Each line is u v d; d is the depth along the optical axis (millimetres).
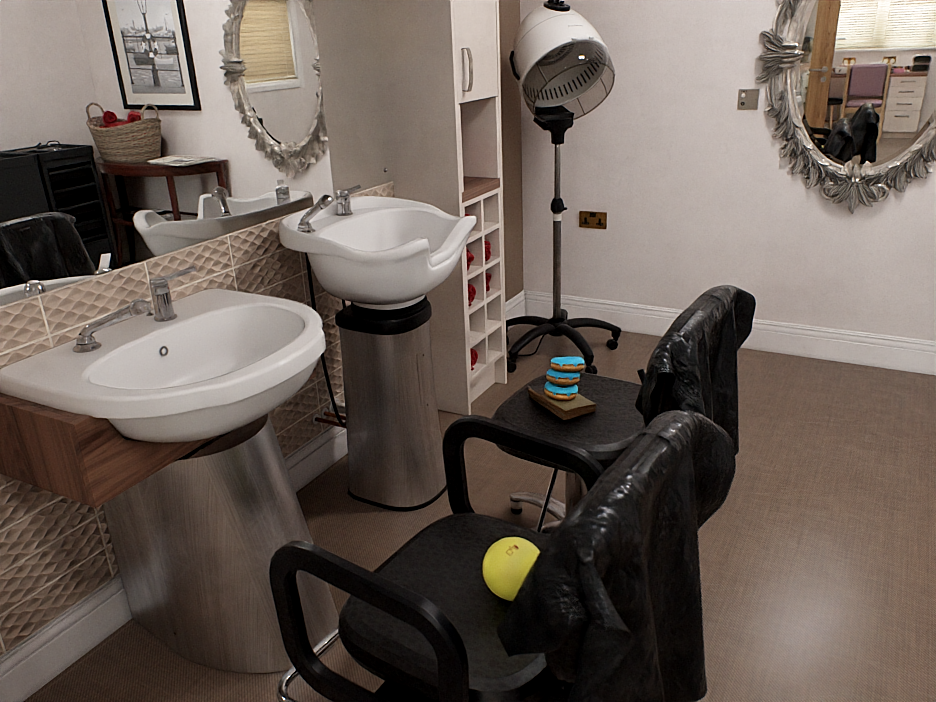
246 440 1896
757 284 3671
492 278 3334
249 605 1930
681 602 1323
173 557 1906
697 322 1780
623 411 2137
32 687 1953
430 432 2619
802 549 2352
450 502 1857
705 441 1404
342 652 2037
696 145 3581
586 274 4076
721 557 2331
